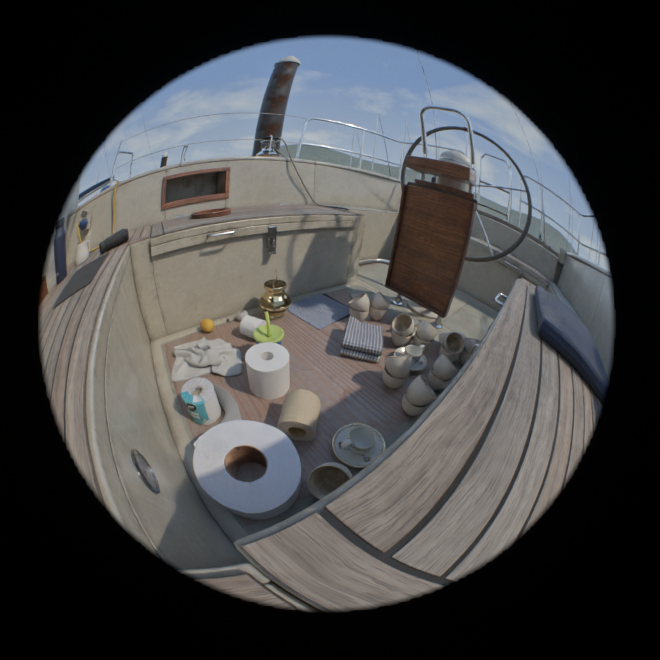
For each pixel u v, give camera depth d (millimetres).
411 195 924
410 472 115
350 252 1318
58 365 93
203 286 855
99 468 57
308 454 518
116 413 166
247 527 319
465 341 834
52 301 191
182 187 1066
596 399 111
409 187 914
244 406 616
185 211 1017
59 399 64
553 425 121
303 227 1014
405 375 680
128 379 285
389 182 1846
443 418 151
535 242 1195
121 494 63
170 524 111
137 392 318
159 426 384
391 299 1305
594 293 350
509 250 888
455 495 95
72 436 51
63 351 116
